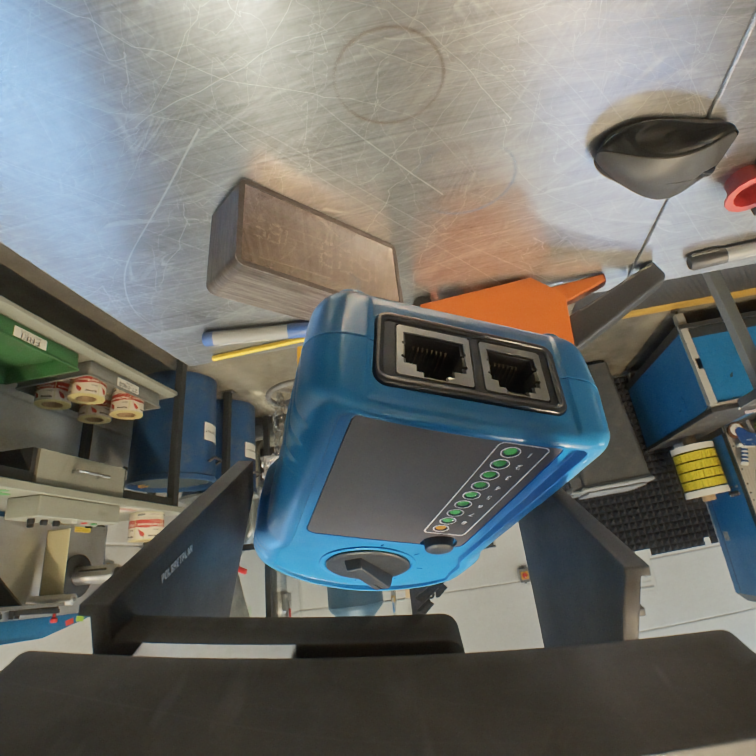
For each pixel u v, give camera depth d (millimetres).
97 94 256
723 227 470
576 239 457
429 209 389
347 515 119
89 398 2026
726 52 284
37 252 366
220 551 113
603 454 3145
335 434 93
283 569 148
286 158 320
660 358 3086
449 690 52
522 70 282
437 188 368
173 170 315
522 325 481
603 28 262
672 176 328
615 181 350
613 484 3036
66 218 338
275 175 333
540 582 119
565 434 92
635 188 342
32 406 2176
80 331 2140
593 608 87
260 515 137
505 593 4670
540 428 91
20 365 1877
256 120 289
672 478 3496
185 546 92
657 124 319
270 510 126
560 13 252
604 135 338
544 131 329
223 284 316
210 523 107
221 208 340
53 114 261
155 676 53
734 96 317
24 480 1424
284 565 146
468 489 110
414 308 105
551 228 435
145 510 1987
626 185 344
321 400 83
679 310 2861
